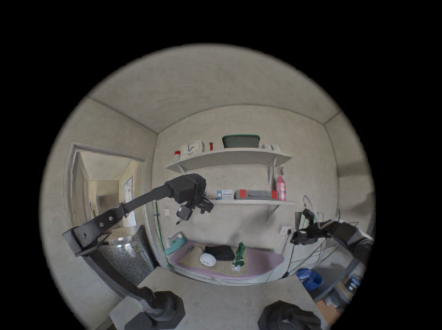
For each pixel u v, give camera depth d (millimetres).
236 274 356
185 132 604
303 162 275
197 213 748
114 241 446
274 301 110
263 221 563
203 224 750
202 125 527
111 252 382
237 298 200
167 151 729
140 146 554
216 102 308
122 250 497
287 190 431
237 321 86
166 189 147
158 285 255
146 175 800
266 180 491
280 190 359
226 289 265
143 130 462
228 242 703
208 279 908
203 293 250
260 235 590
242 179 560
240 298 196
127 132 281
